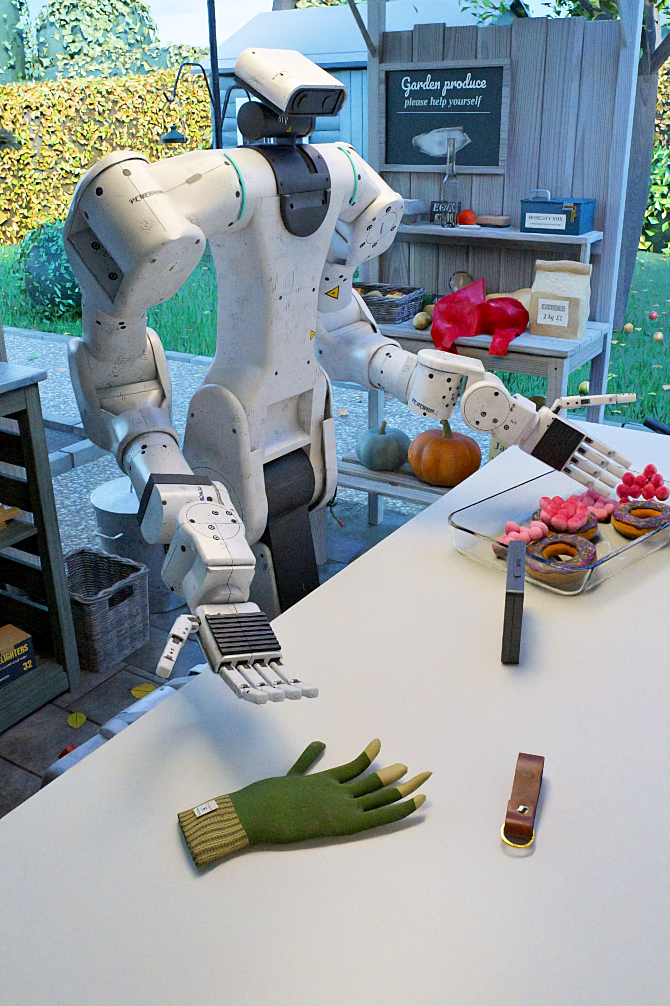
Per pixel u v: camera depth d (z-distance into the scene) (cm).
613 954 73.4
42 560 233.7
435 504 159.2
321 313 157.4
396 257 306.3
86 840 86.0
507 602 109.3
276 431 136.8
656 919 76.5
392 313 272.9
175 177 107.2
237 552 104.1
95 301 114.3
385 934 75.7
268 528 138.0
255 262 119.3
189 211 106.5
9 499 236.7
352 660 114.1
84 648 254.6
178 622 98.3
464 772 94.4
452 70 273.9
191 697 107.2
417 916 77.3
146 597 265.6
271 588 140.8
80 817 88.9
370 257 147.1
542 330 258.9
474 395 140.9
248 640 99.4
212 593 102.7
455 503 159.5
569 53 255.2
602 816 88.1
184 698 107.1
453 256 295.2
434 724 101.9
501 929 75.9
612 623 121.4
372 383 153.9
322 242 126.8
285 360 129.0
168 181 106.8
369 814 86.8
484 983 71.1
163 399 127.6
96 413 123.5
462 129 278.6
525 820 85.4
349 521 351.2
